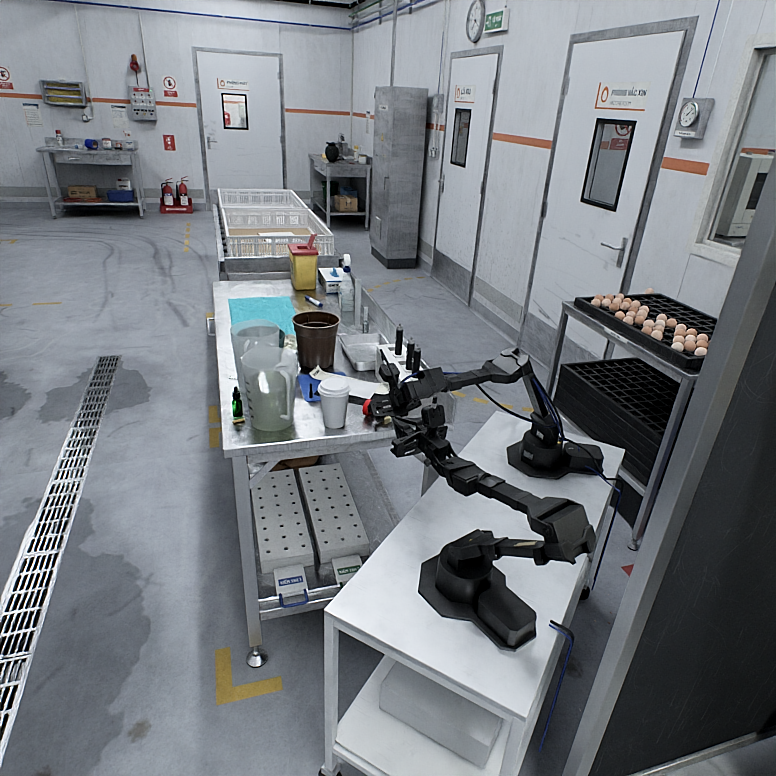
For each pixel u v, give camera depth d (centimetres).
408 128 573.0
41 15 721.0
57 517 255.9
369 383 181.4
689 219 277.3
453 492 162.7
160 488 266.0
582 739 130.8
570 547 97.5
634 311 256.9
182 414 327.6
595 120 336.0
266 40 805.0
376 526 213.5
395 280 597.7
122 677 180.1
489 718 141.7
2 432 300.7
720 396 87.3
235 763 158.9
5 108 753.2
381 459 297.7
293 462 244.8
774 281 79.4
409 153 584.7
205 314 475.8
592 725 126.4
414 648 115.4
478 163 485.7
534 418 174.0
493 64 445.9
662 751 145.9
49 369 369.3
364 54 789.1
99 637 192.6
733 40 246.0
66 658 184.9
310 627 201.0
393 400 149.4
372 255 689.0
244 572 167.2
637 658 119.5
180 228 763.6
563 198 373.4
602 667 120.8
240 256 295.6
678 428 237.3
